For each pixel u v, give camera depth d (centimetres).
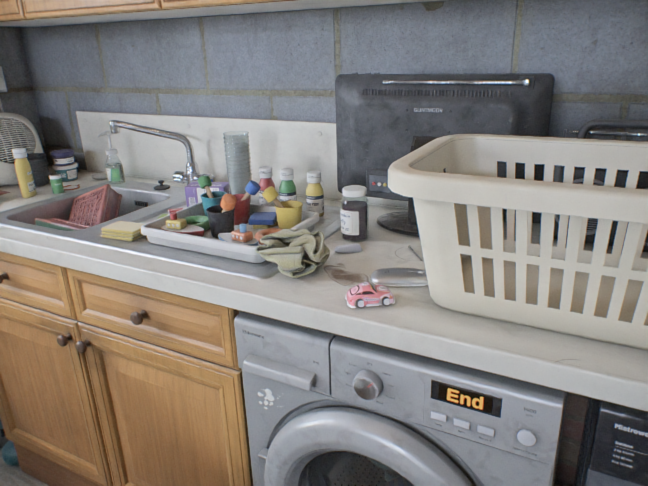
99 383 135.2
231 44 154.1
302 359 97.8
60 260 122.3
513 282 97.6
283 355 99.8
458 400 84.4
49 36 188.7
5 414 167.4
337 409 97.0
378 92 123.8
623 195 64.9
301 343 96.7
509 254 78.6
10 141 178.9
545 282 78.0
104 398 136.6
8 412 166.5
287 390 103.5
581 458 111.5
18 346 149.4
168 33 163.5
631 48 109.1
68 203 164.9
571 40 113.6
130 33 170.7
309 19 140.2
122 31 172.0
